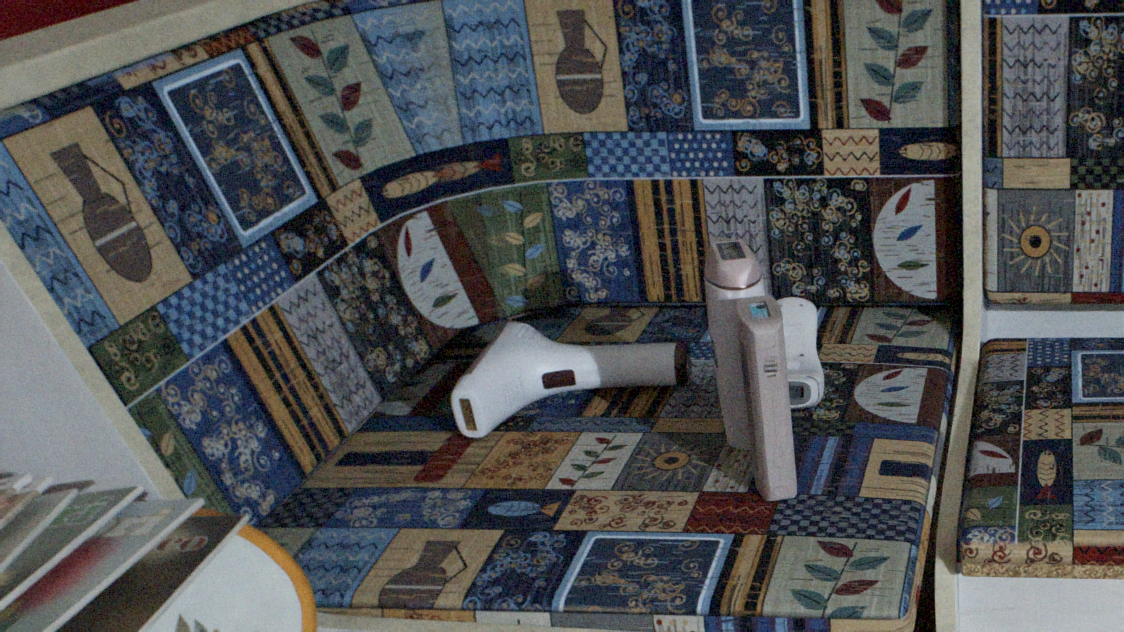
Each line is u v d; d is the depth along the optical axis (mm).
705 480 1038
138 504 740
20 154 800
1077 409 1126
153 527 711
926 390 1179
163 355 896
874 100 1219
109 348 850
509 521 996
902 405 1151
